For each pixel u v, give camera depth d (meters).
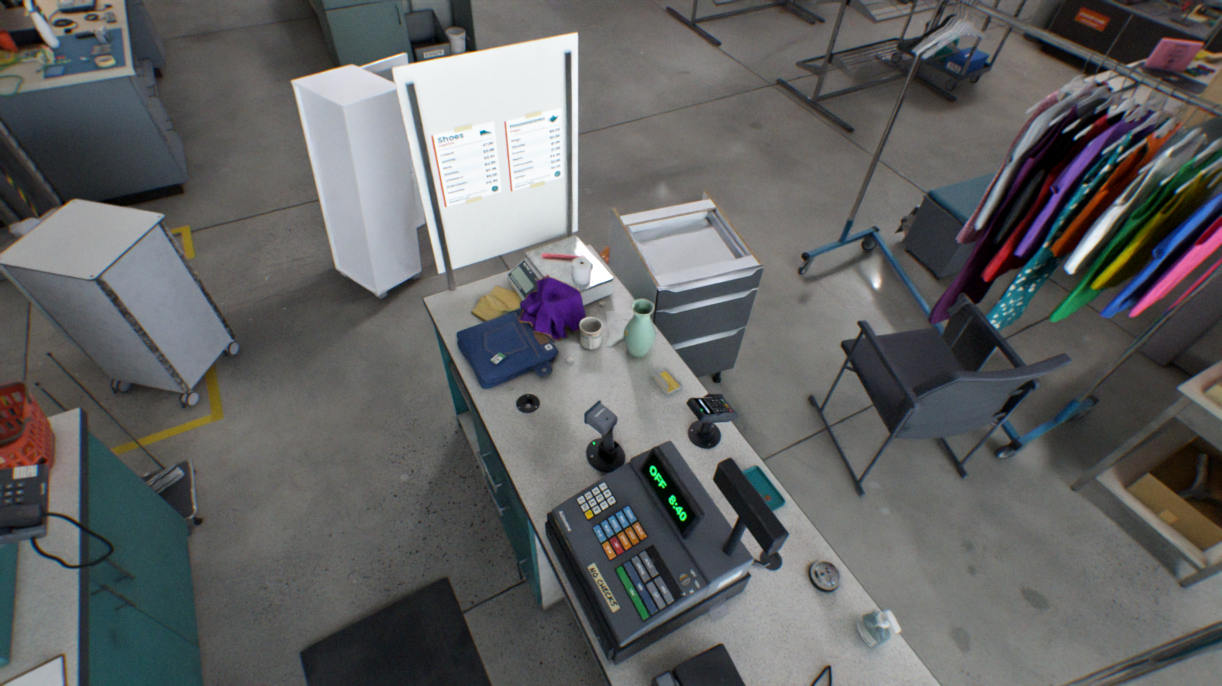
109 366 3.027
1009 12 6.858
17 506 1.493
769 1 6.866
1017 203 2.656
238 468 2.919
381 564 2.645
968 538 2.812
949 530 2.834
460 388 2.647
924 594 2.639
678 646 1.628
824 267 3.992
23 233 2.634
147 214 2.747
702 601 1.596
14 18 3.785
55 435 1.981
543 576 2.275
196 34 5.853
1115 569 2.742
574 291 2.328
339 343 3.440
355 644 2.428
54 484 1.872
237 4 6.327
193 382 3.102
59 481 1.878
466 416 3.022
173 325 2.917
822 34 6.340
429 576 2.618
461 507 2.826
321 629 2.469
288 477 2.897
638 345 2.192
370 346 3.433
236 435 3.035
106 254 2.570
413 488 2.880
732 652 1.623
